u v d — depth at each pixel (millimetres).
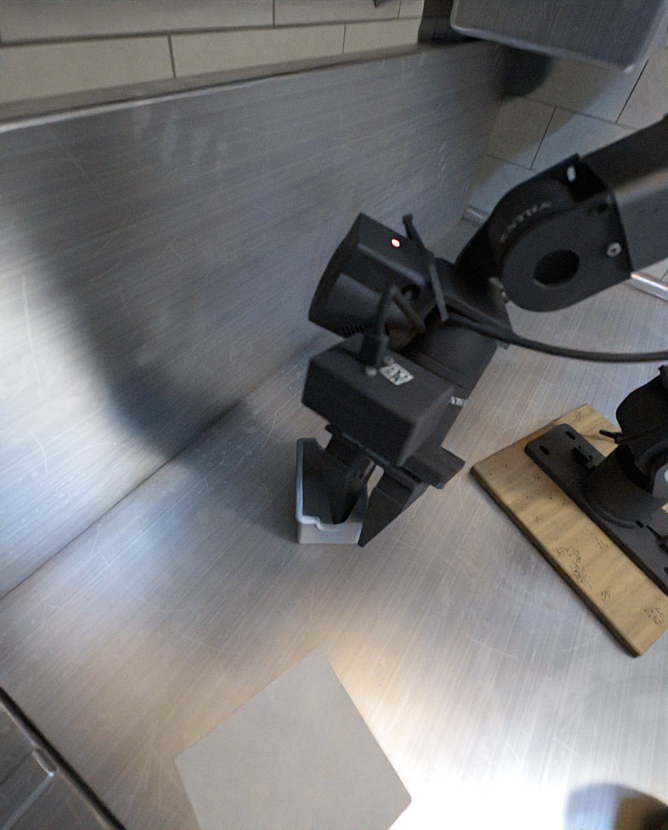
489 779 294
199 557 371
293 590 363
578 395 572
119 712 294
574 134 728
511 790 292
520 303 251
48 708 291
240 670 319
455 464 318
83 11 221
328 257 503
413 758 297
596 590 382
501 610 372
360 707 313
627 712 331
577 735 317
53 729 284
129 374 330
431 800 283
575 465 462
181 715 297
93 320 280
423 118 531
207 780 276
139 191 263
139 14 243
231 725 297
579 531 420
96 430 330
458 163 717
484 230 278
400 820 275
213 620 340
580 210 209
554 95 713
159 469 423
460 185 783
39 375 267
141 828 259
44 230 228
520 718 320
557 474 451
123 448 366
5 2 194
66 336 270
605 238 218
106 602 339
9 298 230
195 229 315
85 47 229
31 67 214
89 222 247
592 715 327
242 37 304
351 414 220
